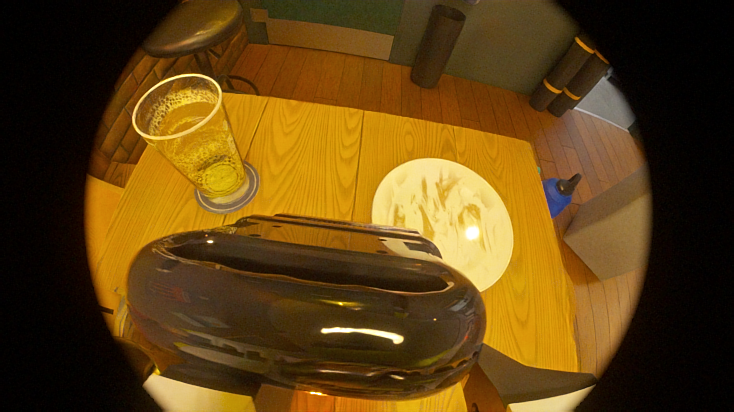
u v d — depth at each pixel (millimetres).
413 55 1679
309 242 122
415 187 383
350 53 1703
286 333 65
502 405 64
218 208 329
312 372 65
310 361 65
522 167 450
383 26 1514
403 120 453
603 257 1137
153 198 322
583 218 1248
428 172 390
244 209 336
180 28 599
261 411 69
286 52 1644
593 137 1799
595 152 1715
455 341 69
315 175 376
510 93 1828
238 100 419
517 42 1493
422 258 117
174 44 593
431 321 69
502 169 439
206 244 115
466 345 71
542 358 305
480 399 80
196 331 66
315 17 1480
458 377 72
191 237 110
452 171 395
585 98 2062
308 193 361
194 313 66
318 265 114
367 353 64
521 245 377
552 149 1623
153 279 71
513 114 1714
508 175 435
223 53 1353
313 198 359
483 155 446
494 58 1625
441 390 71
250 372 67
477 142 458
